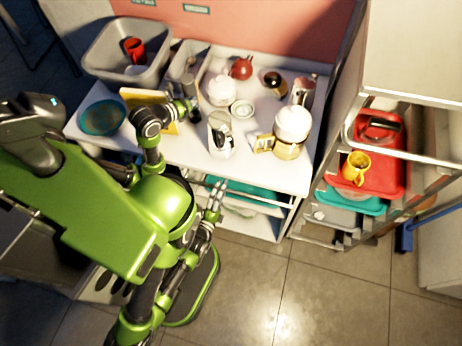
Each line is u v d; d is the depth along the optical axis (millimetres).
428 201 1364
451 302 1624
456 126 840
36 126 477
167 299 860
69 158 580
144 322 725
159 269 683
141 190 558
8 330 1646
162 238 535
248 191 1442
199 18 1209
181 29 1285
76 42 1571
